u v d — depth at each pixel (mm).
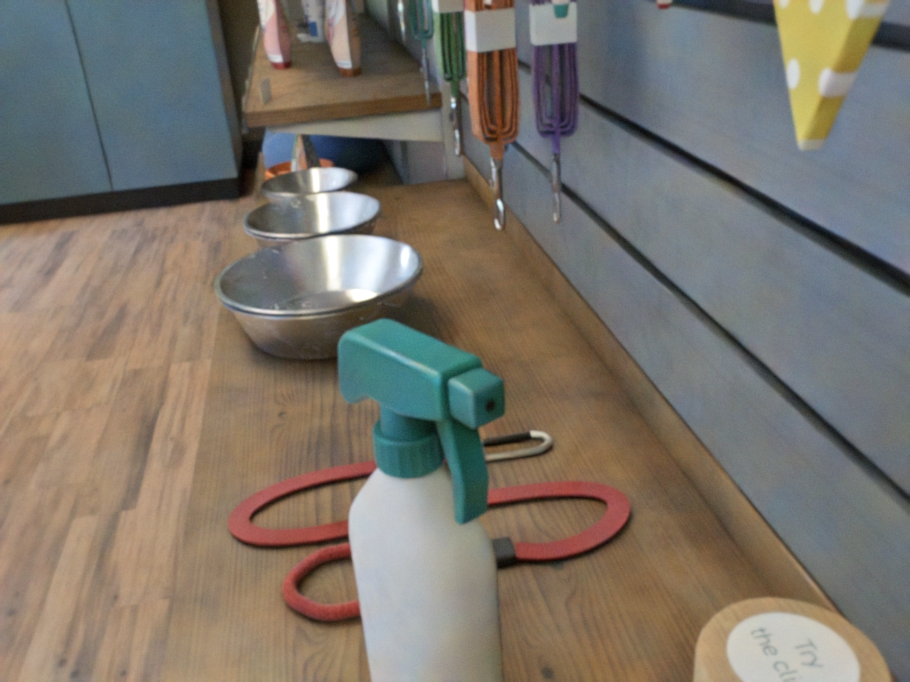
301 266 1029
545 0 865
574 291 912
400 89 1479
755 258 516
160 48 2712
